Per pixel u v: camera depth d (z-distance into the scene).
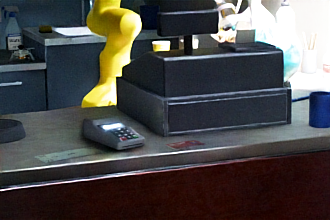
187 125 2.201
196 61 2.198
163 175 2.042
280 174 2.153
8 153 2.073
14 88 4.583
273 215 2.169
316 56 3.398
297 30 3.665
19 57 4.637
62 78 4.685
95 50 4.720
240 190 2.122
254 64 2.257
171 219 2.071
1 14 5.094
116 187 2.006
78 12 5.253
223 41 3.486
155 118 2.225
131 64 2.407
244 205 2.134
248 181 2.125
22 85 4.595
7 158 2.028
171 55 2.209
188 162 2.076
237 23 3.441
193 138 2.189
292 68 2.989
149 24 4.903
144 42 4.810
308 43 3.589
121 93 2.477
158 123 2.207
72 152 2.065
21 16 5.137
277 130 2.259
